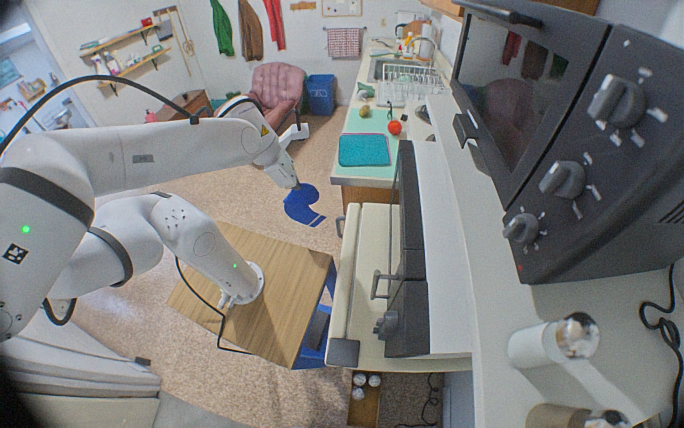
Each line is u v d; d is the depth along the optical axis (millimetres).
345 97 2902
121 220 246
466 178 310
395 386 992
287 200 579
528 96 235
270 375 1014
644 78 69
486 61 355
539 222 169
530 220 172
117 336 998
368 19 2135
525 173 195
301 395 952
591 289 187
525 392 133
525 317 179
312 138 2469
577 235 124
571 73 125
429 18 1989
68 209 107
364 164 808
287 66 1965
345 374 1041
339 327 505
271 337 471
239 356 1068
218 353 1063
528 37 172
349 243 666
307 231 1679
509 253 229
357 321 514
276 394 945
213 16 1987
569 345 98
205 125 258
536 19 147
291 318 506
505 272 214
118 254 209
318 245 1602
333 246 1598
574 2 293
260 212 1792
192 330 1133
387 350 402
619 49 81
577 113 125
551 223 154
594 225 109
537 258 166
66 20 823
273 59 2544
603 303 173
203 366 996
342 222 1736
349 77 2685
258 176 2075
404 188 445
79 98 1126
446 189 444
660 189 75
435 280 320
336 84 2770
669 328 123
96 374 525
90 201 131
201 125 254
